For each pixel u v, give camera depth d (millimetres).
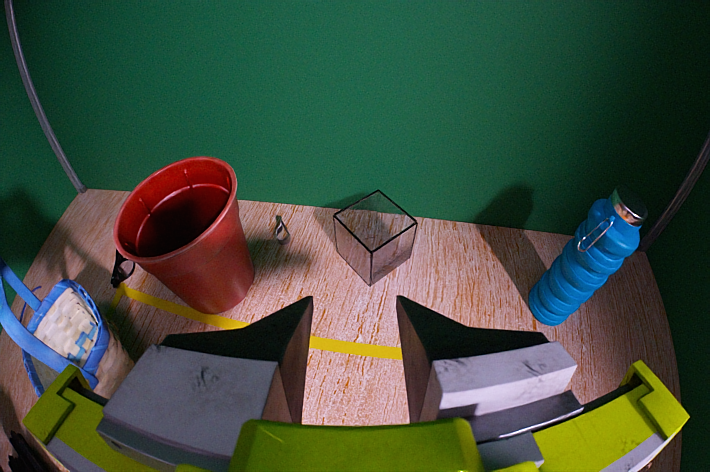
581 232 261
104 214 505
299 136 397
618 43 196
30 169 381
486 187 409
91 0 213
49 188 457
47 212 457
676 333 268
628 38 184
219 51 305
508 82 286
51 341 241
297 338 88
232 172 314
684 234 288
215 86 346
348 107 353
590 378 279
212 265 295
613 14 172
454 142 365
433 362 63
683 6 97
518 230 457
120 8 238
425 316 97
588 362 295
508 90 294
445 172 404
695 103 182
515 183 393
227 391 53
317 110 362
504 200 421
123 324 344
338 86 332
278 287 399
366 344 345
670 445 150
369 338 350
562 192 384
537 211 423
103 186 555
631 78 219
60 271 399
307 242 450
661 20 137
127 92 353
